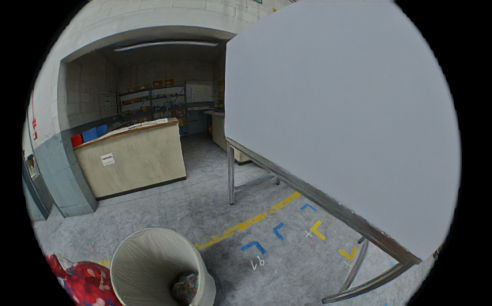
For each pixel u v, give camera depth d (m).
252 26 0.449
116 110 2.283
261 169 2.179
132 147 1.162
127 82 2.309
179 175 1.679
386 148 0.182
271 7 0.942
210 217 1.207
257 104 0.625
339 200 0.342
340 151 0.322
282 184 1.779
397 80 0.091
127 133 1.068
